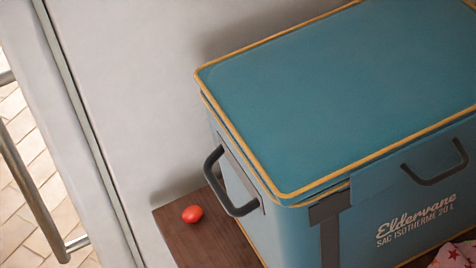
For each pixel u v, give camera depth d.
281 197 0.747
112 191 1.084
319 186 0.754
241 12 0.966
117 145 1.014
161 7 0.903
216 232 1.042
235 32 0.983
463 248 0.968
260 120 0.820
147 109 0.998
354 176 0.760
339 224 0.824
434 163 0.816
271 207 0.797
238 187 0.932
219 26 0.964
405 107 0.804
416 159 0.794
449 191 0.894
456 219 0.953
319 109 0.818
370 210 0.836
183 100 1.018
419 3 0.927
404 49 0.869
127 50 0.921
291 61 0.880
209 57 0.990
